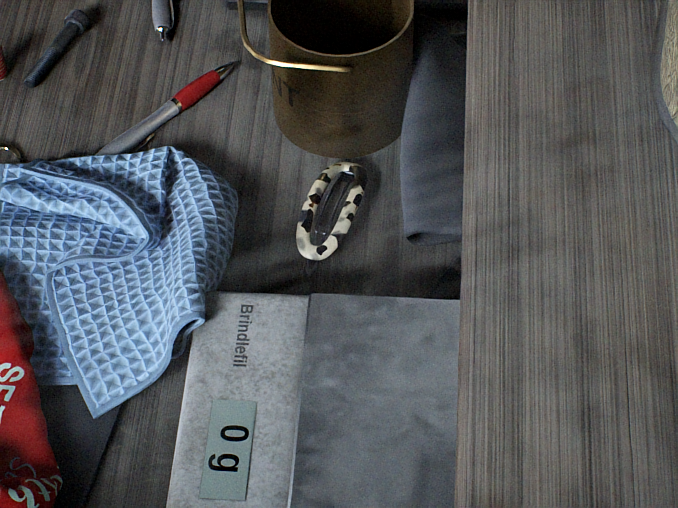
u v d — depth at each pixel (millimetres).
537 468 356
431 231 966
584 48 440
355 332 888
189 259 926
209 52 1108
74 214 998
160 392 929
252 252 995
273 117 1068
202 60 1104
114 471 895
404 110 1044
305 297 916
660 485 352
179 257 936
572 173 411
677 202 405
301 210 995
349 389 864
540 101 428
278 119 1056
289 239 1001
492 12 450
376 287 976
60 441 903
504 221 401
